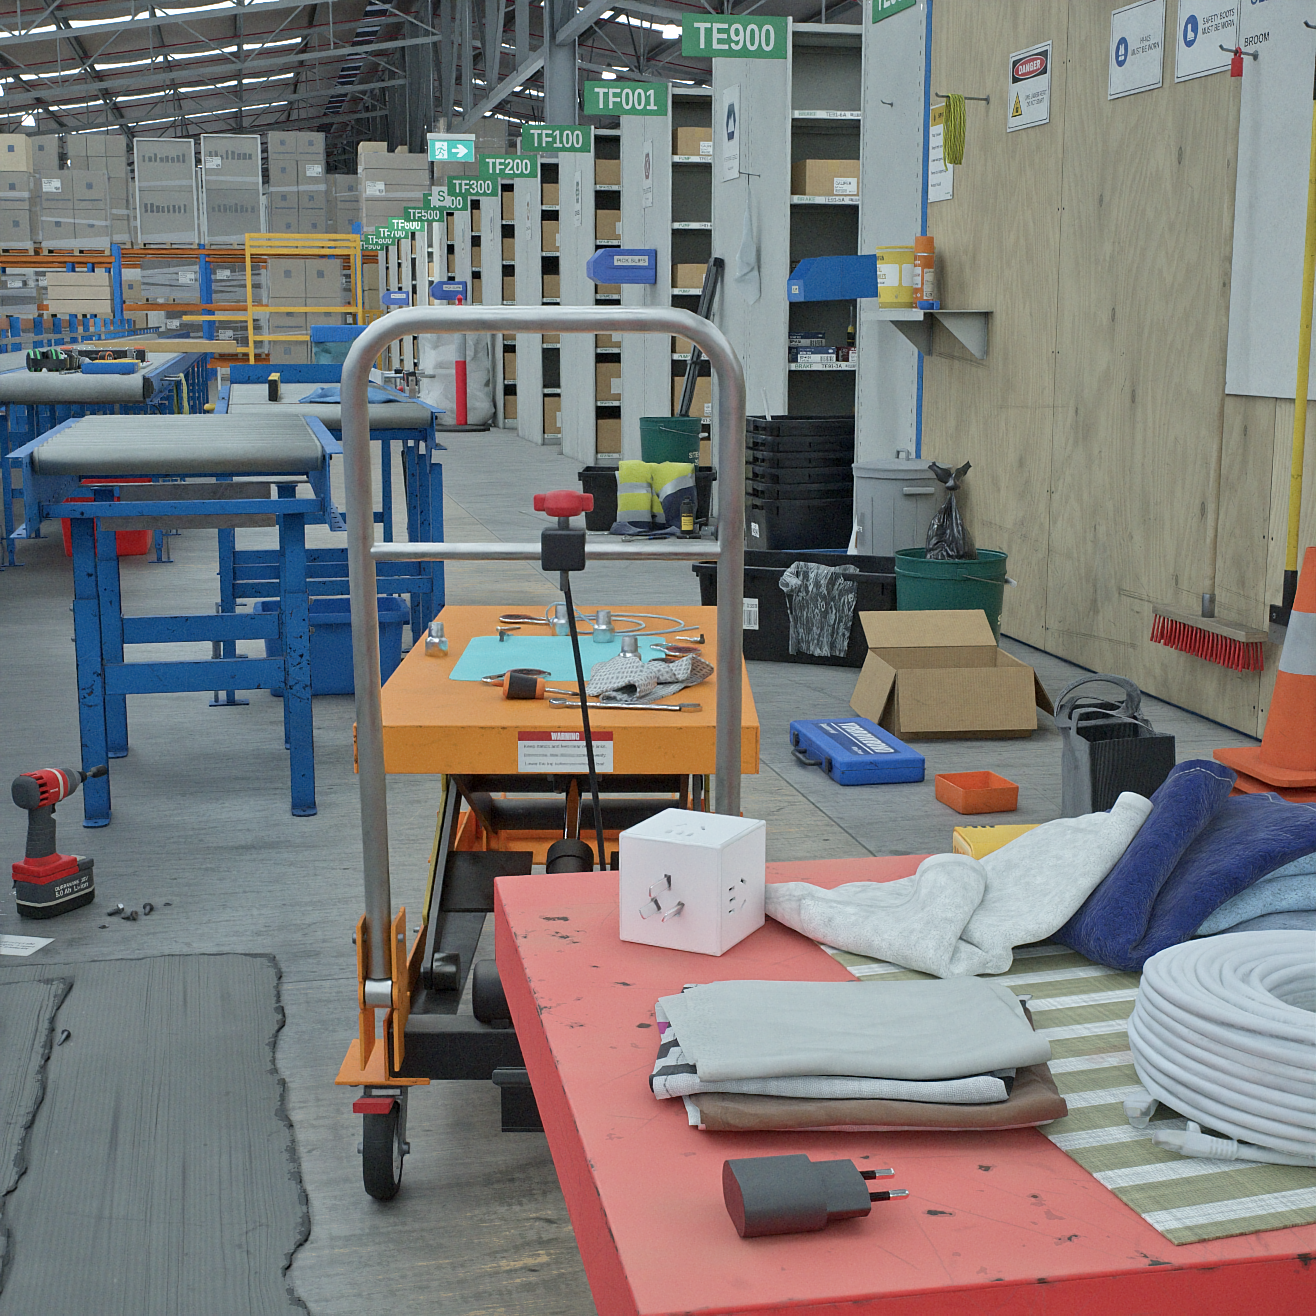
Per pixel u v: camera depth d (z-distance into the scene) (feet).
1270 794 3.538
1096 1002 3.099
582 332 5.966
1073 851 3.447
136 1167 7.128
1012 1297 2.219
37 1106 7.655
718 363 5.975
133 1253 6.472
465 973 7.592
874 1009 2.925
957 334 19.210
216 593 22.157
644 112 32.717
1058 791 12.871
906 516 19.714
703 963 3.300
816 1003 2.951
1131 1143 2.568
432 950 7.388
